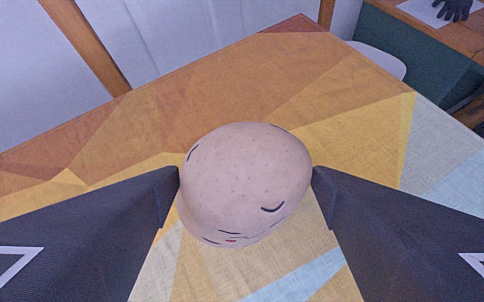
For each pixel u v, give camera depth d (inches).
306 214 12.13
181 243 12.23
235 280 11.06
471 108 43.73
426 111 14.19
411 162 12.74
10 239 2.20
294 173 3.73
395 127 13.93
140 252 3.11
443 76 40.35
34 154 16.61
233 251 11.71
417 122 13.90
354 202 3.03
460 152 12.65
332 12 45.29
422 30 38.97
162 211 3.85
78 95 34.37
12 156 16.80
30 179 15.56
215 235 4.70
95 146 16.22
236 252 11.67
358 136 13.95
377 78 15.95
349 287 10.32
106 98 36.81
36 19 26.01
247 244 5.49
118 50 32.57
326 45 18.23
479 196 11.43
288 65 17.66
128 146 15.84
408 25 41.28
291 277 10.82
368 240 2.60
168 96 17.68
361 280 2.75
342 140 13.96
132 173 14.74
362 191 3.30
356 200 3.05
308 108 15.44
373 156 13.21
